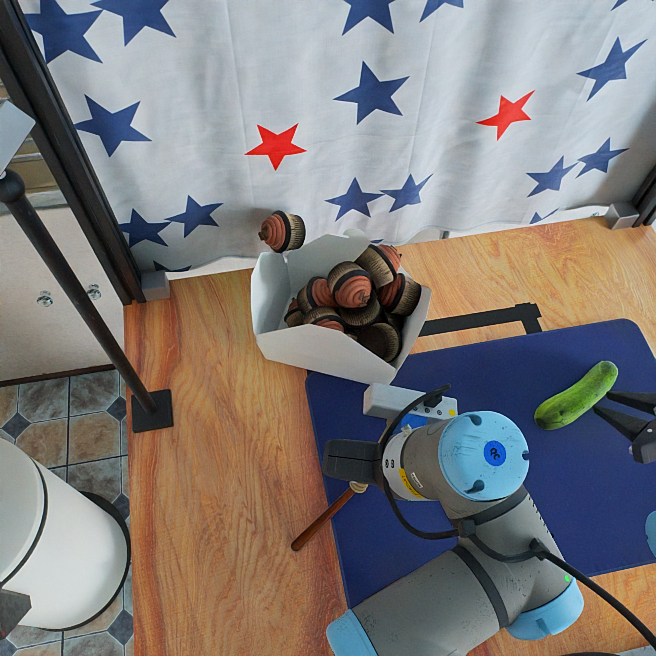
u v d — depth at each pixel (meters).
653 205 1.066
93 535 1.339
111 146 0.791
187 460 0.885
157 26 0.670
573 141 0.951
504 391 0.946
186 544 0.827
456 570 0.422
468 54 0.791
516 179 1.015
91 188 0.774
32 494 1.079
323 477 0.873
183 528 0.838
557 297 1.040
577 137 0.946
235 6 0.654
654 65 0.866
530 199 1.058
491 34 0.762
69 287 0.603
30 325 1.521
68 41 0.657
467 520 0.426
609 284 1.055
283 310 1.007
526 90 0.850
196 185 0.894
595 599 0.803
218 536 0.833
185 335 0.989
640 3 0.759
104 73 0.697
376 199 0.984
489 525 0.426
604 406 0.936
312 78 0.761
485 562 0.422
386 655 0.391
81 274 1.384
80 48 0.665
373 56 0.754
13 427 1.759
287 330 0.835
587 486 0.874
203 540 0.830
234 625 0.779
